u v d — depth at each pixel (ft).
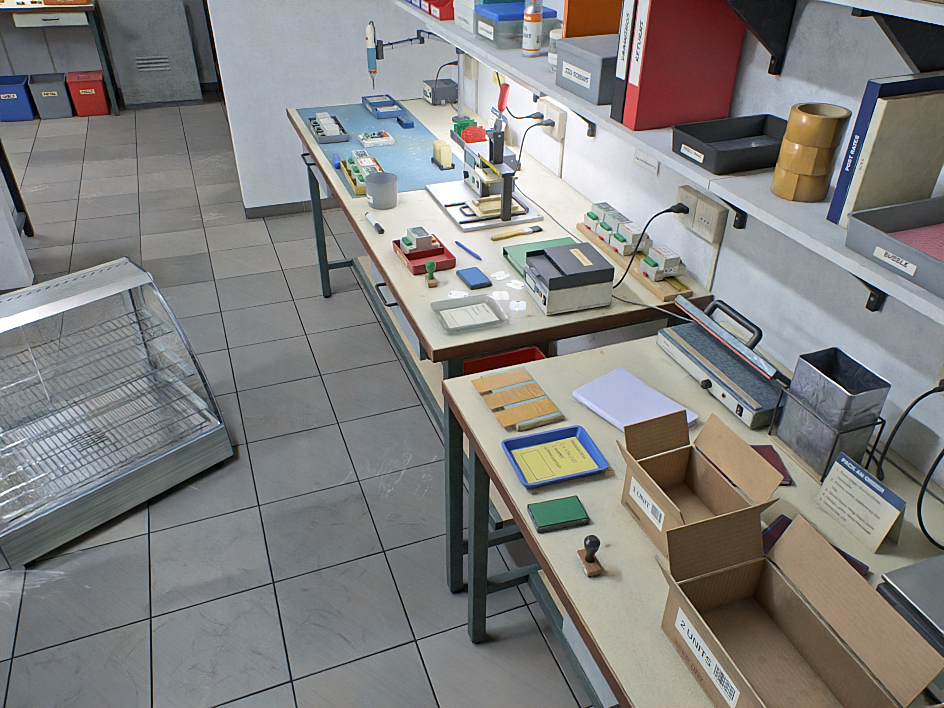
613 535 4.177
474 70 10.117
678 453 4.336
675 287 6.141
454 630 6.936
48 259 13.071
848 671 3.272
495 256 6.769
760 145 4.599
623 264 6.574
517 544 7.800
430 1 9.290
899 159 3.838
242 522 8.024
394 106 10.395
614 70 5.787
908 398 4.643
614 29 6.498
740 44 5.300
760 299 5.712
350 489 8.448
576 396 5.177
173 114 20.237
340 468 8.734
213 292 12.181
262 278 12.602
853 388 4.575
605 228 6.873
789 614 3.577
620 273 6.516
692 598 3.631
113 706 6.326
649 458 4.258
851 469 4.205
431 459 8.880
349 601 7.192
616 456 4.725
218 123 19.639
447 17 8.750
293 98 13.755
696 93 5.378
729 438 4.148
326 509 8.189
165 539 7.823
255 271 12.806
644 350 5.742
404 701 6.362
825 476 4.571
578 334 6.102
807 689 3.417
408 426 9.386
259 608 7.122
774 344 5.662
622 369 5.414
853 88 4.595
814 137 4.080
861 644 3.213
